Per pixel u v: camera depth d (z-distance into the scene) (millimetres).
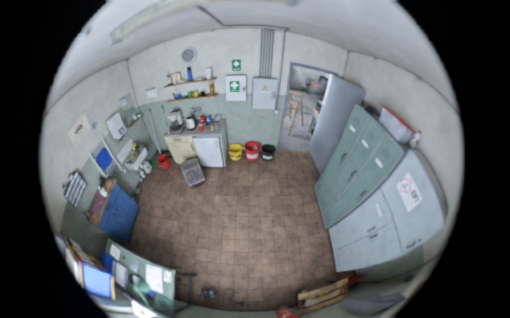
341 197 1554
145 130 2595
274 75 2011
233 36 1511
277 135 2922
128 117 1930
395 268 467
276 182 2600
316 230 1878
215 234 1833
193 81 1853
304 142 3568
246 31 1455
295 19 789
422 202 348
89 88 693
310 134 3882
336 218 1590
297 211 2154
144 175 2482
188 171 2124
